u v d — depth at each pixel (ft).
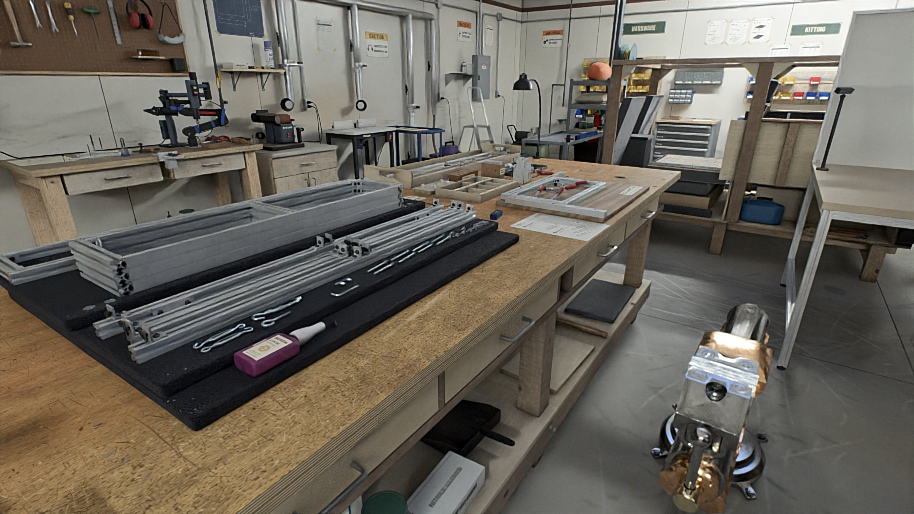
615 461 5.873
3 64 9.216
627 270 8.917
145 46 11.134
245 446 2.080
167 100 11.182
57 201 8.905
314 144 14.565
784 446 6.124
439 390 3.178
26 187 9.647
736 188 11.944
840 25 18.343
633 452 6.016
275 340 2.589
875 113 9.264
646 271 11.769
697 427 4.148
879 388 7.292
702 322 9.279
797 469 5.760
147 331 2.428
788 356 7.624
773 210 11.862
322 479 2.372
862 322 9.299
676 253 13.013
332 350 2.789
